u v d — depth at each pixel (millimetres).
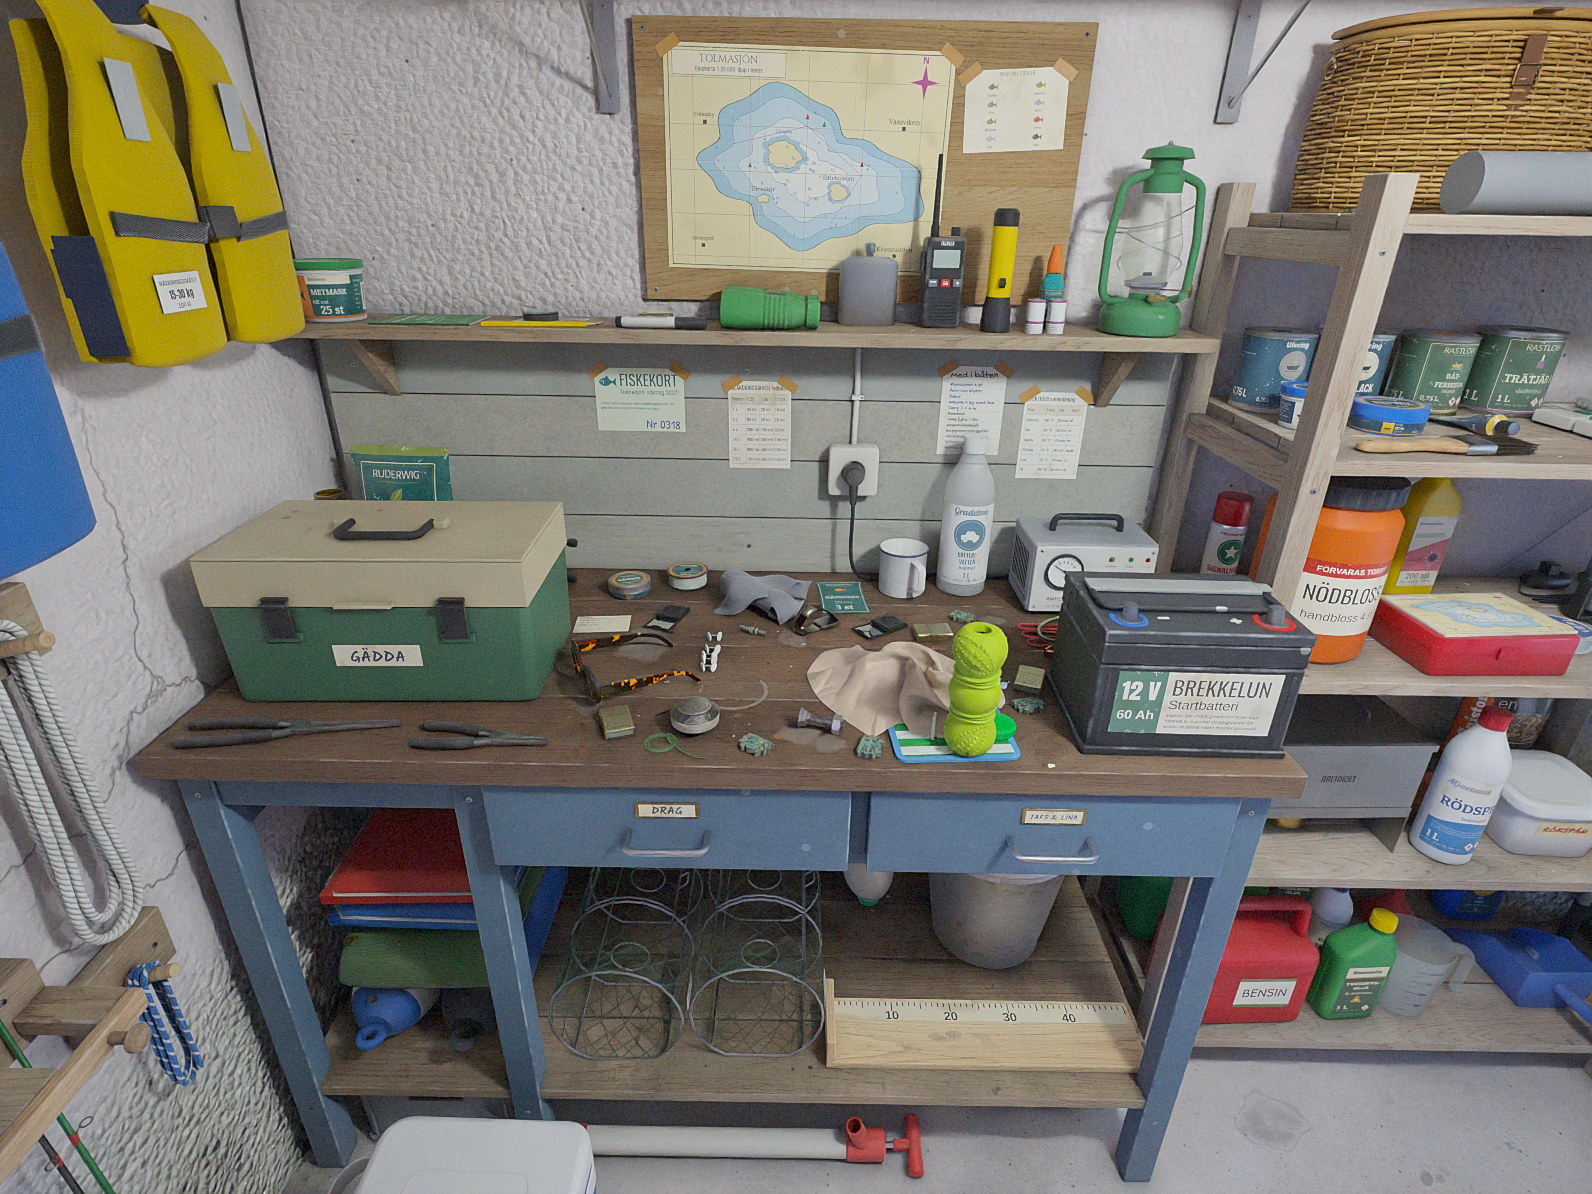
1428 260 1301
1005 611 1373
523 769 985
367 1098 1356
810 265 1296
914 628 1285
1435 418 1217
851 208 1261
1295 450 1052
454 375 1364
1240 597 1034
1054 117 1209
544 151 1247
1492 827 1394
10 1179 859
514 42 1190
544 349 1346
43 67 785
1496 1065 1561
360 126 1235
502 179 1263
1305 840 1388
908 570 1389
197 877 1125
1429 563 1392
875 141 1223
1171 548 1453
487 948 1150
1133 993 1576
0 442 677
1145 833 1033
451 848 1293
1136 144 1238
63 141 806
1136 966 1608
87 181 782
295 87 1215
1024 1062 1323
